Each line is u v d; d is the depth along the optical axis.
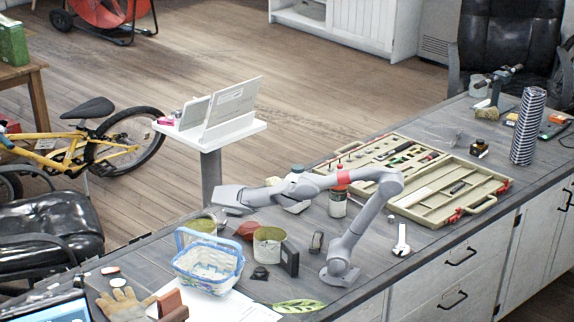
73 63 6.090
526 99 3.162
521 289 3.618
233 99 2.976
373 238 2.909
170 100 5.595
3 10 6.983
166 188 4.674
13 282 3.968
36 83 4.550
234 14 6.942
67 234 3.452
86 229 3.467
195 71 5.987
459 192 3.151
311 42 6.451
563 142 3.495
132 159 4.785
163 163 4.903
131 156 4.969
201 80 5.862
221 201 2.619
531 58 4.780
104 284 2.687
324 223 2.984
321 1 6.324
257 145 5.090
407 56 6.197
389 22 5.929
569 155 3.404
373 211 2.522
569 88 4.538
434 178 3.233
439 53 5.989
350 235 2.594
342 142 5.129
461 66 4.860
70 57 6.180
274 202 2.560
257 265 2.777
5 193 4.620
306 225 2.973
